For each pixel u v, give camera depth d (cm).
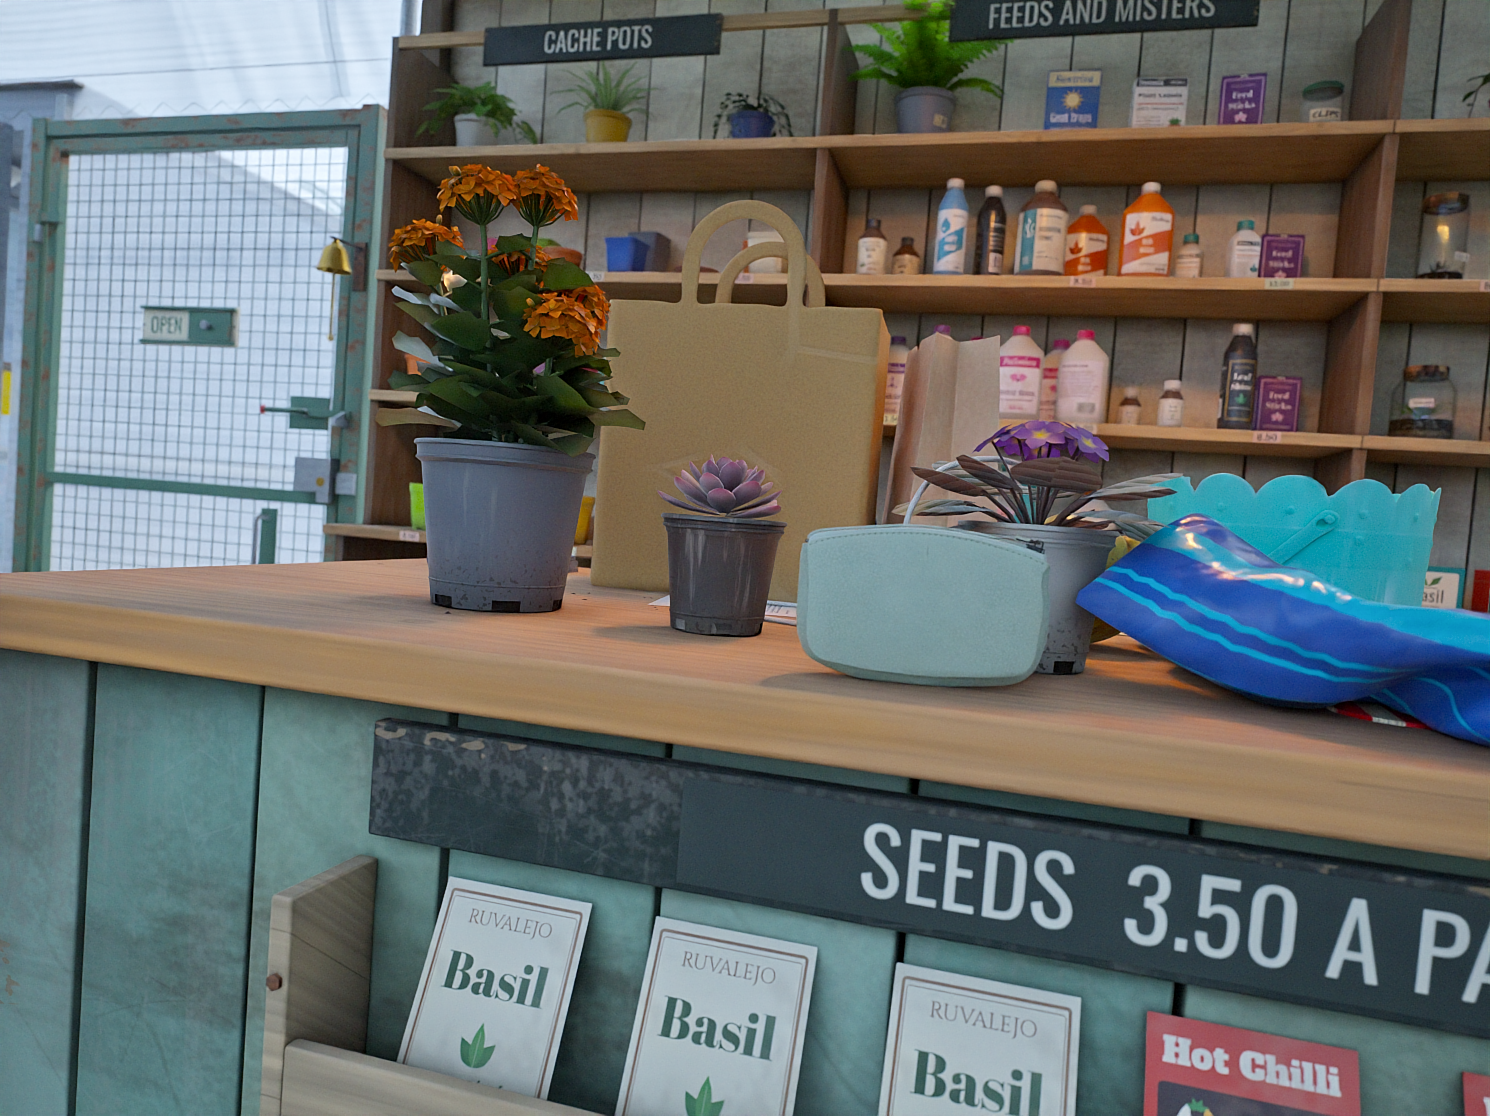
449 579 64.0
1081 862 41.9
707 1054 45.3
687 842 46.6
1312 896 39.6
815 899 45.0
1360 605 42.7
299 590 68.1
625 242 233.4
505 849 49.2
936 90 218.7
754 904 45.9
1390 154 190.0
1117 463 230.3
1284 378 212.0
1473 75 209.7
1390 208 190.1
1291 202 219.2
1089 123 212.3
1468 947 38.2
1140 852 41.3
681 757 48.0
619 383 90.3
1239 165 210.9
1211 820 39.2
